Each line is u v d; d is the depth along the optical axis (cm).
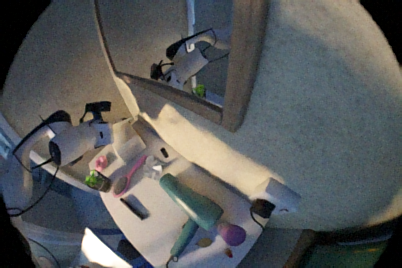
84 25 12.9
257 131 14.9
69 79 23.1
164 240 28.5
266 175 19.9
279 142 13.4
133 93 37.0
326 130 7.7
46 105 16.8
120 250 51.4
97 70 33.6
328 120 7.1
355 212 6.5
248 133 16.2
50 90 16.2
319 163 10.3
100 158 42.3
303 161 12.2
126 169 42.9
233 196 37.6
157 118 37.1
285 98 9.4
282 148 13.6
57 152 12.2
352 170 6.4
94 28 18.1
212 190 39.0
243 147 19.1
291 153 13.0
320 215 14.7
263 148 16.1
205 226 26.3
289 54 6.3
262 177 21.2
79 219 76.6
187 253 26.2
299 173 13.8
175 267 22.8
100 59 31.5
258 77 9.8
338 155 7.6
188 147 36.2
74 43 15.1
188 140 32.4
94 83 36.0
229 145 21.4
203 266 23.4
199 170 43.4
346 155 6.7
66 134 14.9
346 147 6.4
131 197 36.3
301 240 20.2
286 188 17.5
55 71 14.4
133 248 56.5
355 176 6.1
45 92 14.0
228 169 28.7
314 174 11.7
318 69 5.3
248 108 13.4
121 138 41.2
